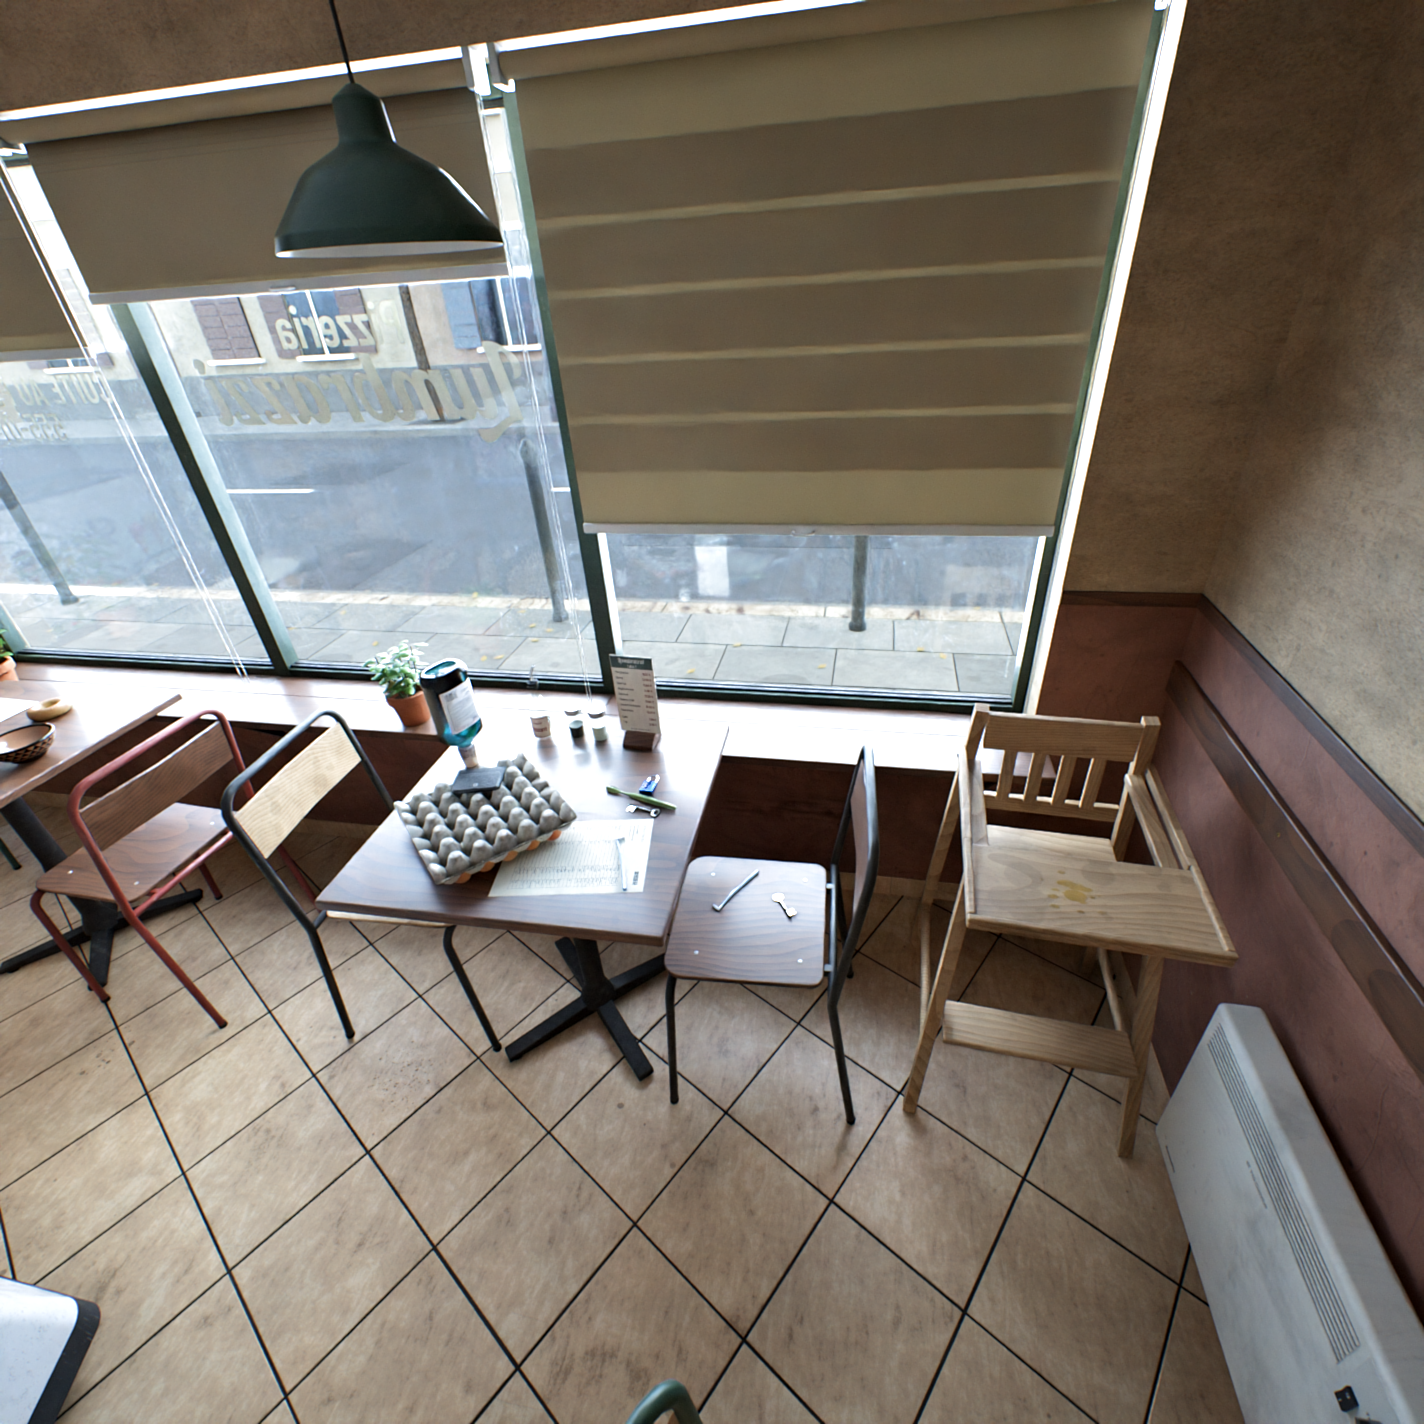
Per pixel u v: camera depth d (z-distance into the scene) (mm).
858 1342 1318
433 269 1548
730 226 1409
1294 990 1172
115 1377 1336
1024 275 1356
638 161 1382
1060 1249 1424
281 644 2383
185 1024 1990
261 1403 1292
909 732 1925
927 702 2002
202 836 1987
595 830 1474
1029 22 1176
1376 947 975
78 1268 1493
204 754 1863
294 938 2238
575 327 1565
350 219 846
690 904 1668
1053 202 1291
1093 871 1257
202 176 1547
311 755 1762
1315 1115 1062
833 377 1515
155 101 1458
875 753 1851
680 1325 1354
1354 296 1126
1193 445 1431
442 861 1361
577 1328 1360
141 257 1668
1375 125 1100
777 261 1425
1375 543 1047
